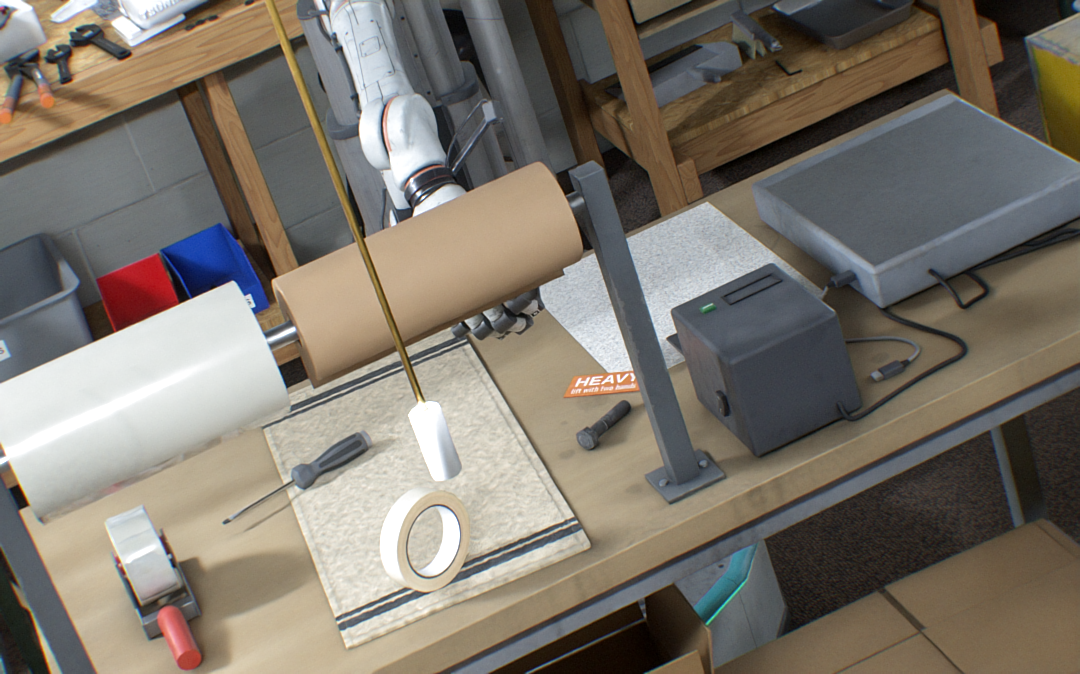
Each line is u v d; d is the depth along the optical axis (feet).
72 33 14.868
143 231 17.270
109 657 8.693
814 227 9.463
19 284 16.457
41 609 7.821
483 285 7.807
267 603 8.681
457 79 11.289
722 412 8.533
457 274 7.752
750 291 8.665
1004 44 17.783
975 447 13.349
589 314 9.842
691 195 16.072
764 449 8.457
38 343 15.508
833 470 8.459
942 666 10.546
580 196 7.977
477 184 11.490
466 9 10.852
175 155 17.147
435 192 9.233
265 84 17.186
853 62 16.481
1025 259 9.160
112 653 8.710
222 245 16.379
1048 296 8.876
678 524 8.318
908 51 16.629
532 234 7.797
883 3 17.080
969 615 10.794
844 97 16.587
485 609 8.220
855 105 17.656
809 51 16.785
